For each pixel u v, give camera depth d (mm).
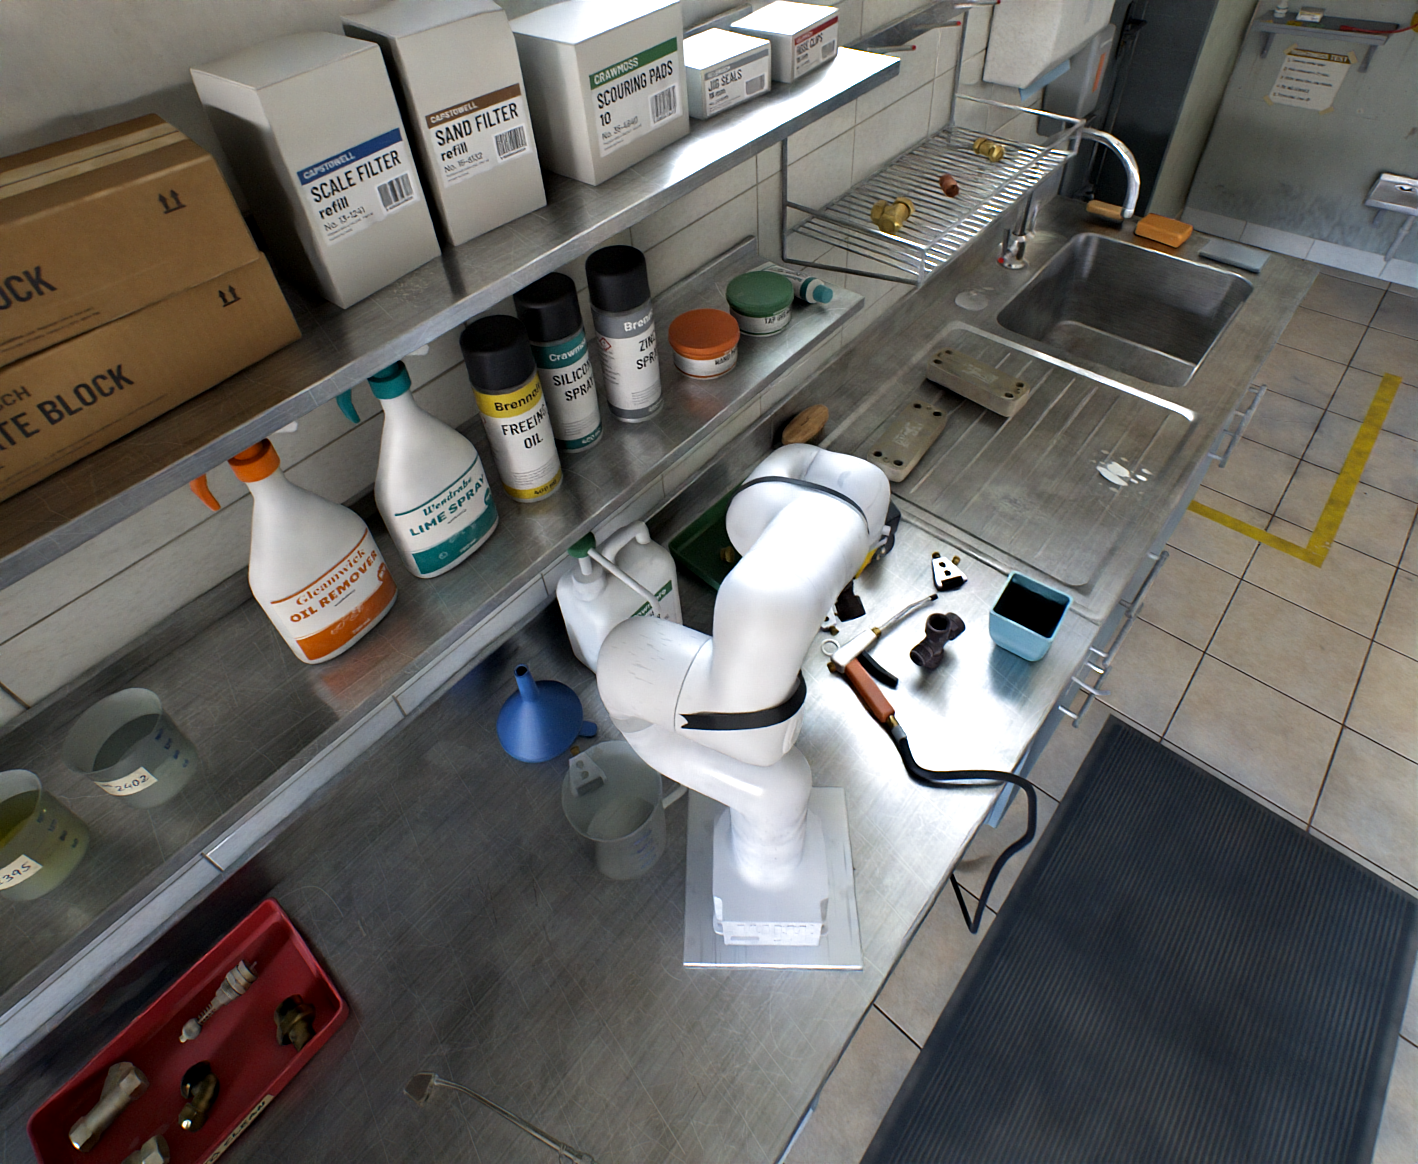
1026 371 1633
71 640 702
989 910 1698
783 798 762
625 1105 822
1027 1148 1426
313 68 507
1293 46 3017
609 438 940
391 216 590
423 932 950
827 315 1090
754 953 899
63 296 444
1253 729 1941
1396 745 1894
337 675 732
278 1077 832
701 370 996
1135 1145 1422
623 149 717
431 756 1111
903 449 1450
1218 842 1761
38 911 603
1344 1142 1411
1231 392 1537
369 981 918
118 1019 899
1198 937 1636
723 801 788
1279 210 3329
